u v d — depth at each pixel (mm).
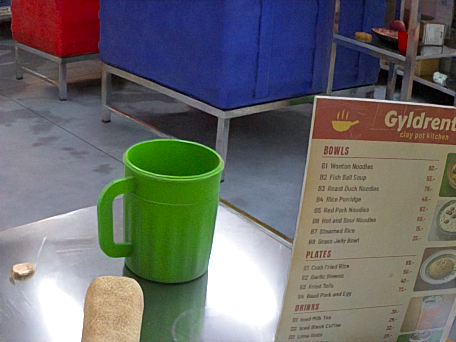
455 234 367
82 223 635
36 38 3367
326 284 379
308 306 387
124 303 360
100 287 369
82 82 3695
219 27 2177
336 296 384
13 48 4519
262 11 2179
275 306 512
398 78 4155
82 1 3146
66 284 543
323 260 369
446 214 358
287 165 2651
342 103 318
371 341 407
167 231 514
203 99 2381
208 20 2213
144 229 522
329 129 326
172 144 558
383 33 2340
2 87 3628
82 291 534
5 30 5136
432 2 3329
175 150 561
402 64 2052
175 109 3266
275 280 545
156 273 537
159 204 504
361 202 350
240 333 482
